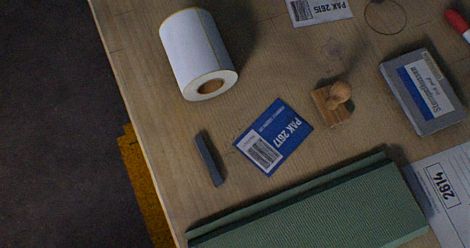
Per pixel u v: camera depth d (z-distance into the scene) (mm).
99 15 617
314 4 644
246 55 609
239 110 580
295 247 501
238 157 558
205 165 551
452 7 659
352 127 582
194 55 516
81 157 1455
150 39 609
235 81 563
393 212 522
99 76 1560
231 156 558
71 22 1628
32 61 1564
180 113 573
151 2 629
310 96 593
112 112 1516
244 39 618
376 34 634
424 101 582
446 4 660
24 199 1397
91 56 1585
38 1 1650
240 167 553
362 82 606
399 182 536
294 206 517
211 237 501
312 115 584
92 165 1448
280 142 566
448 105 582
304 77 603
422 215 523
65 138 1474
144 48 603
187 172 546
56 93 1527
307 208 518
